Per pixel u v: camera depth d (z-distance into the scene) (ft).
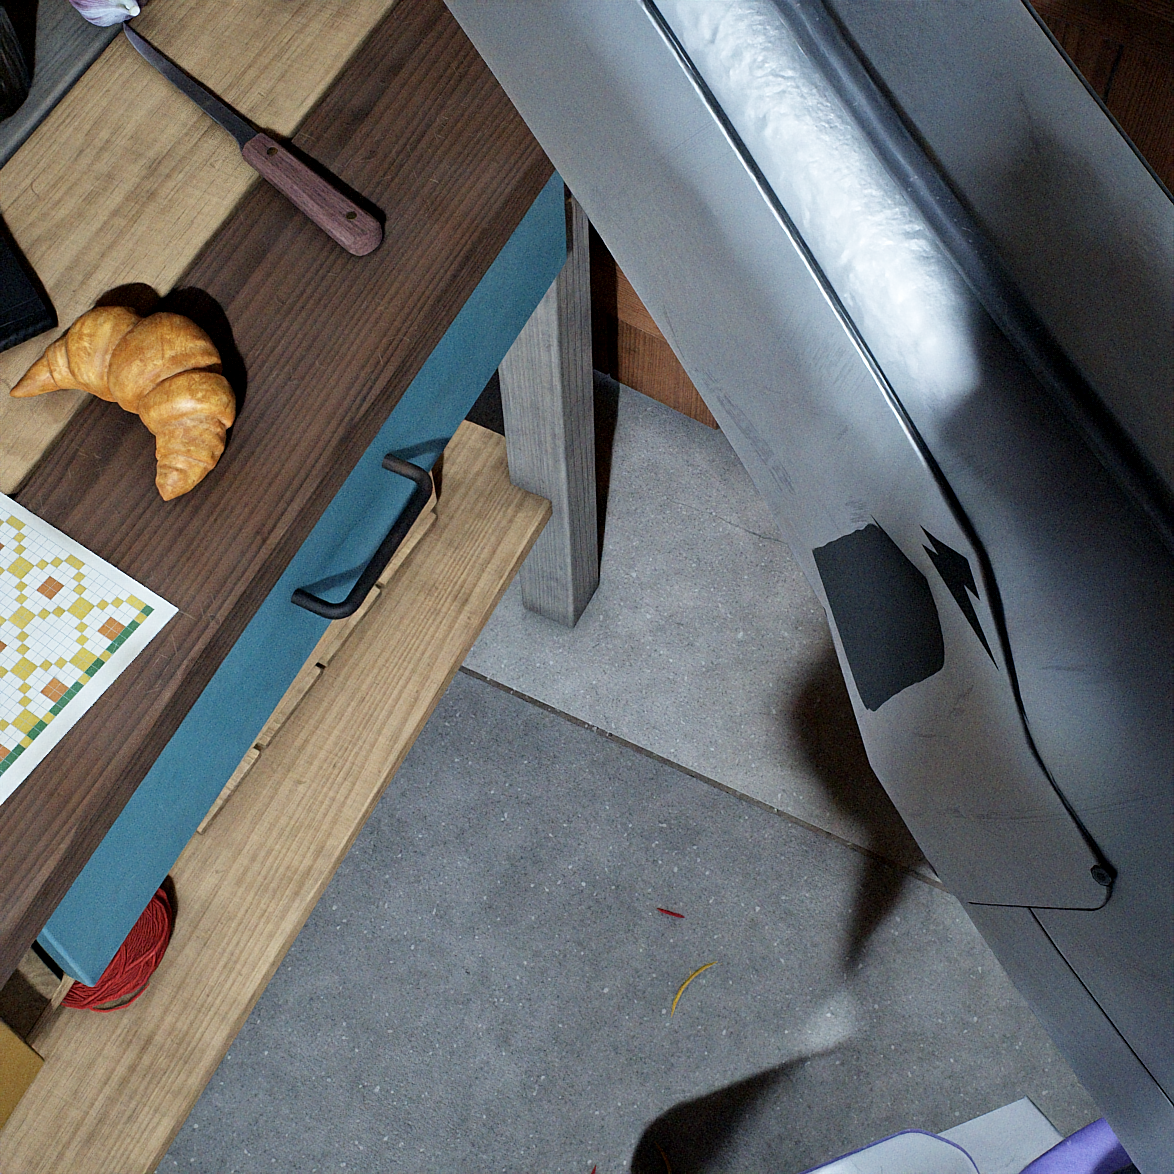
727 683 5.993
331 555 3.734
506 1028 5.443
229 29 3.930
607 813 5.775
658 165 1.040
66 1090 4.584
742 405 1.119
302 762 5.015
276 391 3.460
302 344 3.514
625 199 1.099
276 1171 5.249
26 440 3.414
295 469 3.373
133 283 3.593
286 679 3.779
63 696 3.147
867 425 1.014
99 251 3.634
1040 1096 5.320
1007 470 0.982
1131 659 0.948
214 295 3.575
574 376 4.954
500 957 5.550
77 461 3.389
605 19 1.011
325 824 4.924
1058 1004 1.150
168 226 3.663
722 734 5.903
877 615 1.093
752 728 5.912
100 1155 4.504
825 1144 5.262
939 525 1.008
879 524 1.048
